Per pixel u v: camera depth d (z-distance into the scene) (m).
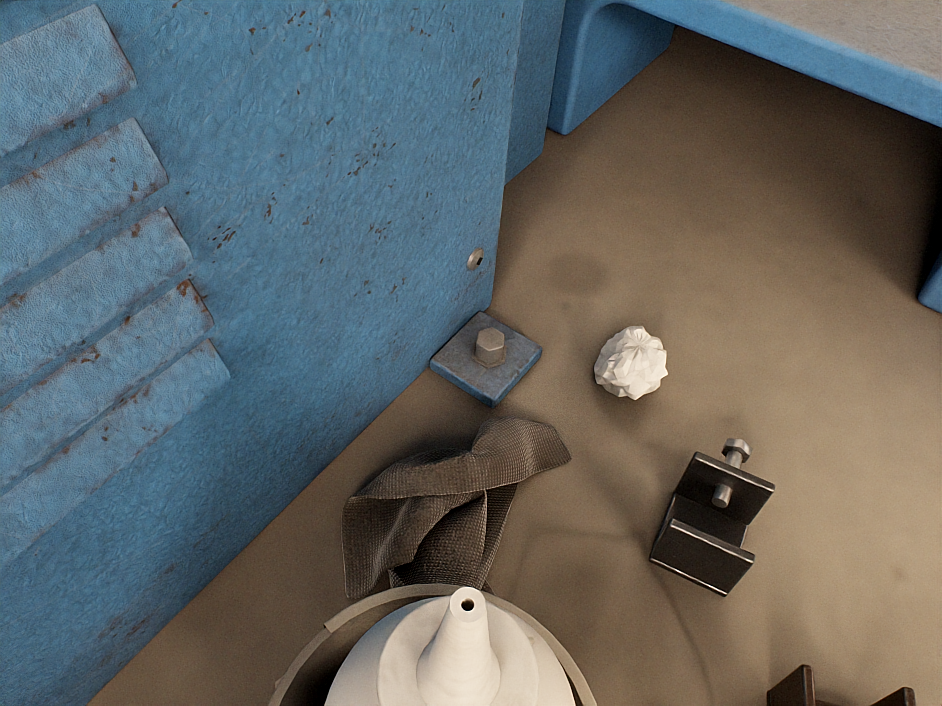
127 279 0.218
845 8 0.458
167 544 0.315
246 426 0.319
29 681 0.285
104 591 0.296
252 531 0.371
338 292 0.325
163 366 0.258
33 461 0.222
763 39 0.456
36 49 0.169
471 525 0.368
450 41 0.300
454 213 0.377
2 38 0.163
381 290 0.355
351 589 0.363
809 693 0.306
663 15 0.485
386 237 0.335
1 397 0.210
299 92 0.245
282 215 0.269
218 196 0.239
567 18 0.527
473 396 0.438
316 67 0.246
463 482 0.371
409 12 0.270
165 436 0.278
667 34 0.661
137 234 0.218
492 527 0.380
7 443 0.214
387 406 0.429
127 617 0.318
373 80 0.273
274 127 0.244
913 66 0.421
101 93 0.180
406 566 0.361
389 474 0.379
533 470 0.405
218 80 0.216
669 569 0.377
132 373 0.238
